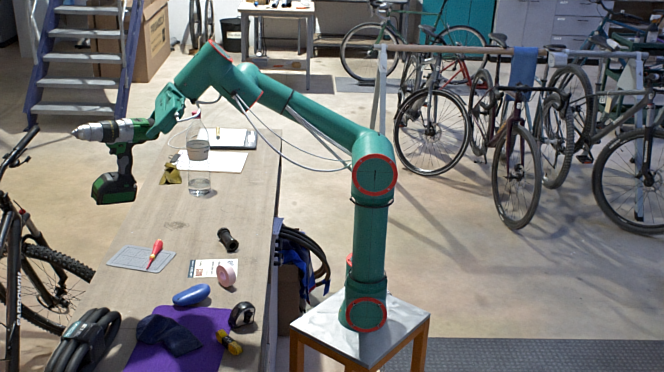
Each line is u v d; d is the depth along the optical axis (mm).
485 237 4495
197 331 1801
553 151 6020
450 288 3910
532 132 4916
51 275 3874
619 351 3427
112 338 1736
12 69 7787
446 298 3813
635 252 4385
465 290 3896
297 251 3325
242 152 2996
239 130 3184
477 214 4805
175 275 2058
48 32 6366
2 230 2570
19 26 8142
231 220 2400
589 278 4069
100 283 2002
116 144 1703
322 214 4712
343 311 2095
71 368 1554
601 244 4467
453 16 8751
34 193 4842
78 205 4695
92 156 5509
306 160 5606
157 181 2680
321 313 2154
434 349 3384
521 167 4534
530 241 4468
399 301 2233
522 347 3428
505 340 3476
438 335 3497
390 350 2014
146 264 2103
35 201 4726
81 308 1884
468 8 8715
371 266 1846
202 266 2110
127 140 1706
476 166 5628
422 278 3997
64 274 3052
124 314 1866
